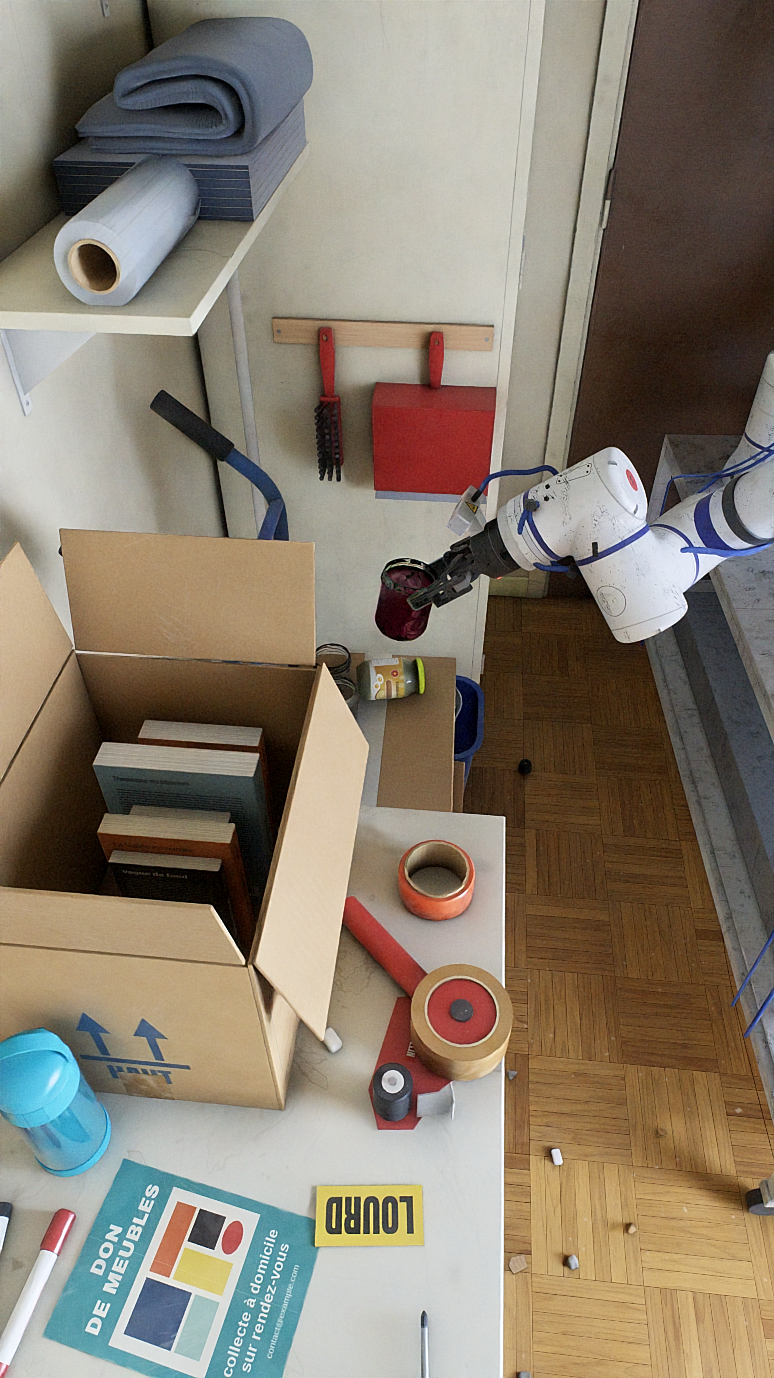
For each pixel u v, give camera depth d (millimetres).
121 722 1028
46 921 635
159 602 920
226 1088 866
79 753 987
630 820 2104
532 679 2459
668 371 2206
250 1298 777
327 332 1572
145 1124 883
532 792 2167
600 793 2164
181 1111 892
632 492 1069
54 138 1064
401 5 1261
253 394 1697
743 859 1761
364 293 1545
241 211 1054
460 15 1263
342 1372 740
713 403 2251
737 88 1792
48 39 1034
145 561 902
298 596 903
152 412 1454
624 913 1922
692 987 1797
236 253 989
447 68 1308
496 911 1059
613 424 2317
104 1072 868
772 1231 1481
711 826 1820
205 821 896
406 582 1265
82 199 1062
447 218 1449
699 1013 1757
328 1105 897
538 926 1899
